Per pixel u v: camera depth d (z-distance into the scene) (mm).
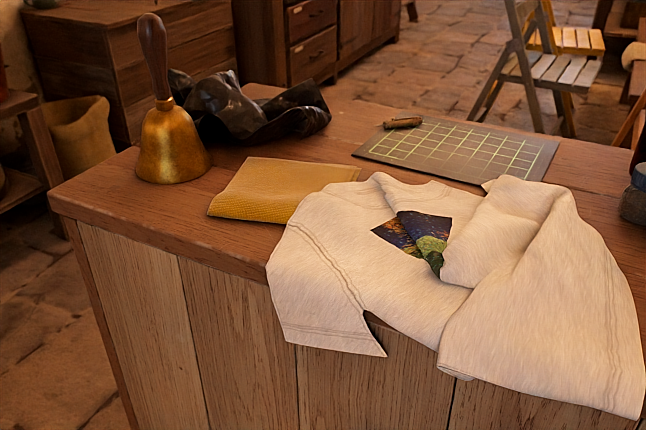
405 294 497
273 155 750
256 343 619
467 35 4457
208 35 2547
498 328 452
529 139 777
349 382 574
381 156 737
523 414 481
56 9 2221
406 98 3276
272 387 647
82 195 664
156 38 622
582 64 2373
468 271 496
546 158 727
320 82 3294
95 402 1437
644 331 462
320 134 808
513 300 466
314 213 588
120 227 632
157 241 611
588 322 468
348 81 3542
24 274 1895
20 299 1790
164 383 772
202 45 2527
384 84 3486
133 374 805
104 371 1526
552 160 728
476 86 3447
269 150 763
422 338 480
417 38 4393
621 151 748
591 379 422
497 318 455
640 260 544
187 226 604
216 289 605
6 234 2104
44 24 2176
